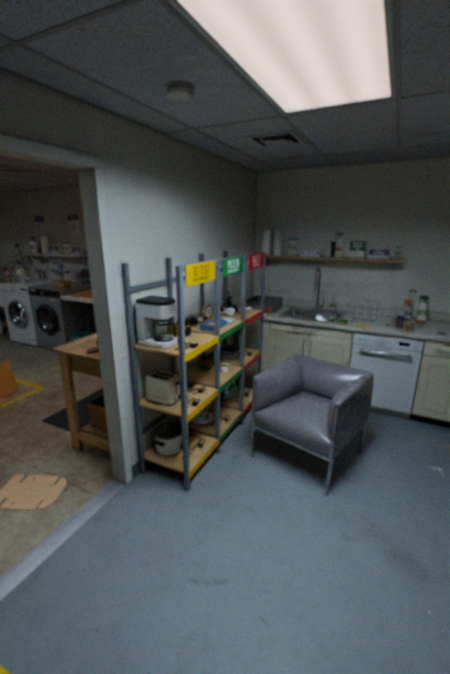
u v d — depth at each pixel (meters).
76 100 1.737
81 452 2.886
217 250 3.318
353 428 2.519
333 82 1.563
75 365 2.677
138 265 2.325
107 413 2.397
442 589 1.786
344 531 2.129
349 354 3.403
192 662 1.485
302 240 3.871
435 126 2.212
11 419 3.388
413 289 3.492
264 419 2.636
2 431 3.186
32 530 2.137
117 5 1.013
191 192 2.781
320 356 3.551
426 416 3.234
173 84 1.540
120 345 2.272
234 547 2.022
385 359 3.247
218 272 2.428
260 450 2.910
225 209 3.352
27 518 2.226
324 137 2.476
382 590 1.781
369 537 2.087
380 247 3.539
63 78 1.509
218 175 3.139
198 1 1.008
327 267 3.828
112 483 2.529
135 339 2.401
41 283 5.462
